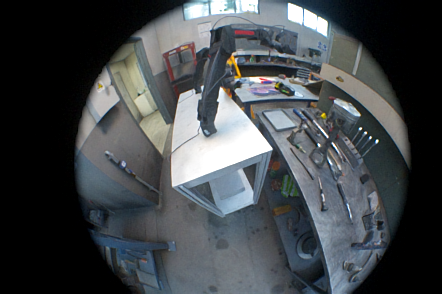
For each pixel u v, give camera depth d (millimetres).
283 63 1968
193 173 363
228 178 1047
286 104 2268
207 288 602
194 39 1216
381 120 193
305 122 593
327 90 548
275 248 865
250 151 402
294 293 505
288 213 863
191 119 549
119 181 569
